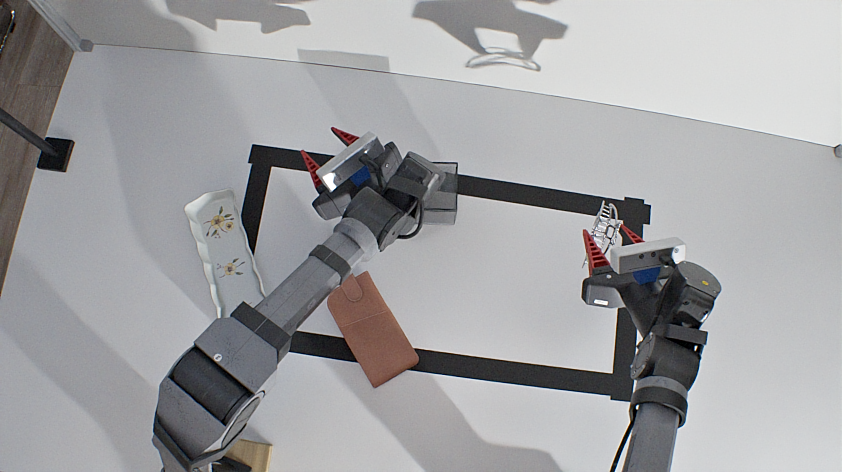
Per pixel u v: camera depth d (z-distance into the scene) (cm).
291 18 96.8
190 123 107.7
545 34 91.3
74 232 102.8
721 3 76.4
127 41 109.9
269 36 103.0
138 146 106.6
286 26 99.3
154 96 109.0
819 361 97.6
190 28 103.2
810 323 99.2
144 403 95.9
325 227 103.1
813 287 100.7
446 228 103.1
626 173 105.6
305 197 104.3
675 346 65.5
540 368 97.6
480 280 101.0
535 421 95.6
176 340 98.4
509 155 106.2
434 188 80.4
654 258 74.0
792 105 96.7
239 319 62.0
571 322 99.4
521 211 103.8
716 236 102.9
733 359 97.8
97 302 99.8
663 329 67.9
